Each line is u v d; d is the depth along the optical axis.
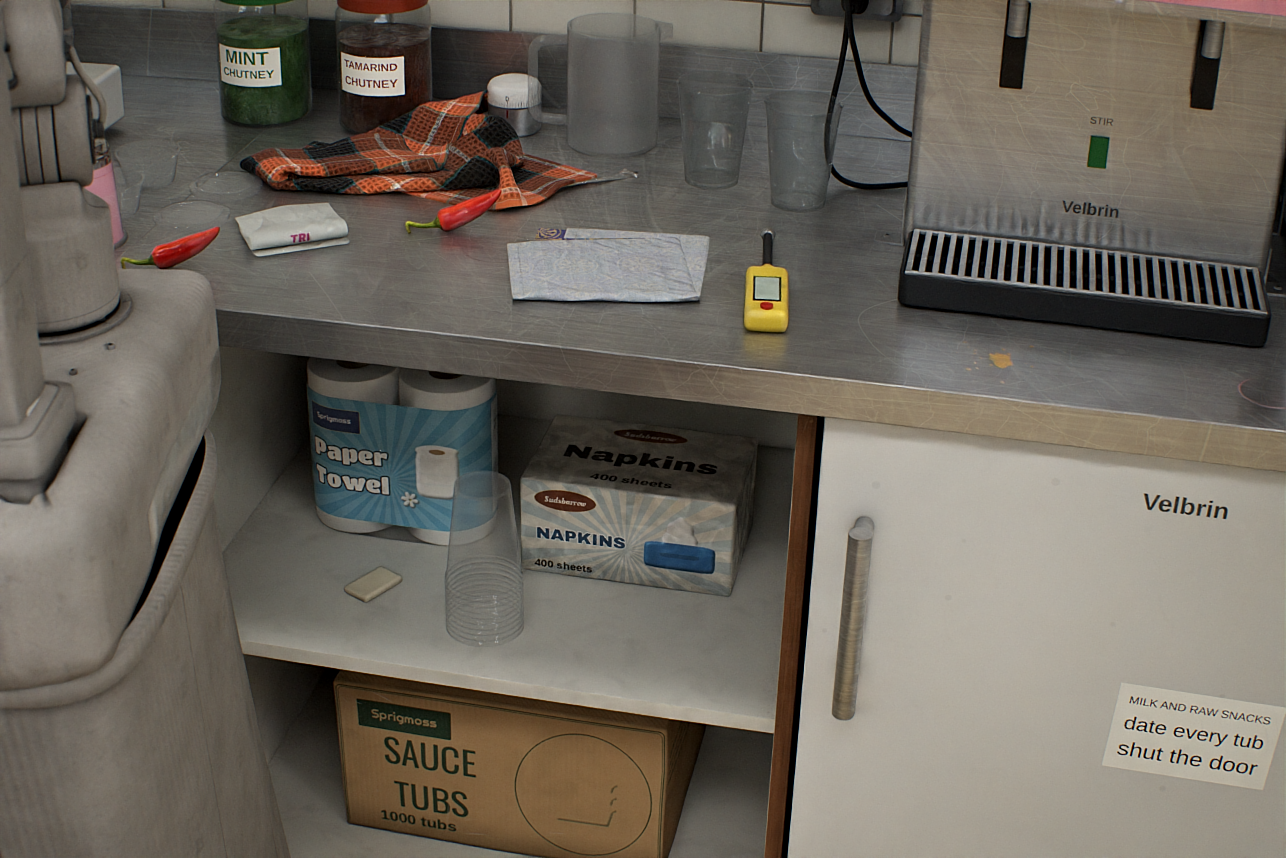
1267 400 1.627
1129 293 1.731
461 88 2.274
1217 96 1.734
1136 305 1.722
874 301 1.787
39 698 1.258
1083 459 1.661
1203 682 1.742
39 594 1.211
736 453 2.141
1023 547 1.715
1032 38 1.747
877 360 1.676
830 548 1.758
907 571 1.752
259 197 1.988
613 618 2.057
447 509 2.151
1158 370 1.674
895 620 1.780
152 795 1.378
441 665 1.972
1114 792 1.821
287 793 2.338
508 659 1.985
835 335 1.719
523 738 2.162
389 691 2.173
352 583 2.088
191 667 1.453
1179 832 1.827
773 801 1.938
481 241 1.893
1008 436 1.634
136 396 1.360
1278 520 1.648
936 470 1.697
